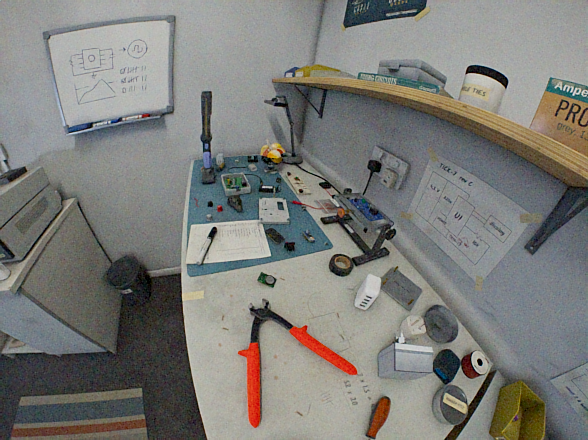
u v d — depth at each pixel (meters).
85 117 0.487
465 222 0.366
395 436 0.176
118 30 0.359
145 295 1.029
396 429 0.186
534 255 0.216
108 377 0.578
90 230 0.762
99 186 0.705
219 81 0.721
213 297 0.358
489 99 0.162
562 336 0.142
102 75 0.434
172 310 1.063
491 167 0.288
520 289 0.240
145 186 0.854
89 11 0.252
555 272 0.174
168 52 0.525
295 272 0.449
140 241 1.019
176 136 0.791
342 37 0.592
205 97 0.526
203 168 0.720
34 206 0.364
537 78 0.147
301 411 0.215
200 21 0.500
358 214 0.488
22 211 0.304
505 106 0.223
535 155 0.131
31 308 0.295
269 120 0.953
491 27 0.176
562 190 0.159
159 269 1.216
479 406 0.189
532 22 0.108
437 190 0.432
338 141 0.788
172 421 0.544
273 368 0.269
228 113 0.841
